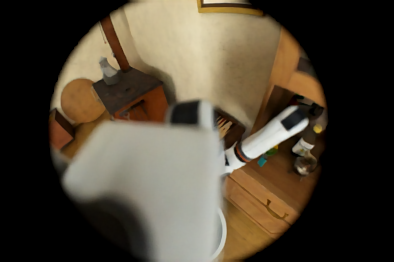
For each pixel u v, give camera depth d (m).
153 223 0.086
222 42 0.692
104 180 0.113
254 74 0.673
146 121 1.302
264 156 0.475
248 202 0.719
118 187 0.107
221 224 0.808
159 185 0.105
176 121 0.235
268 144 0.372
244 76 0.729
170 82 1.459
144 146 0.135
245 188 0.629
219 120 1.024
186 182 0.104
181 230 0.081
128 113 1.077
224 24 0.610
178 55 1.056
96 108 2.168
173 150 0.126
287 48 0.254
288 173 0.481
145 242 0.075
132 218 0.089
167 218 0.088
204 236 0.078
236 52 0.670
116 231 0.066
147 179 0.110
